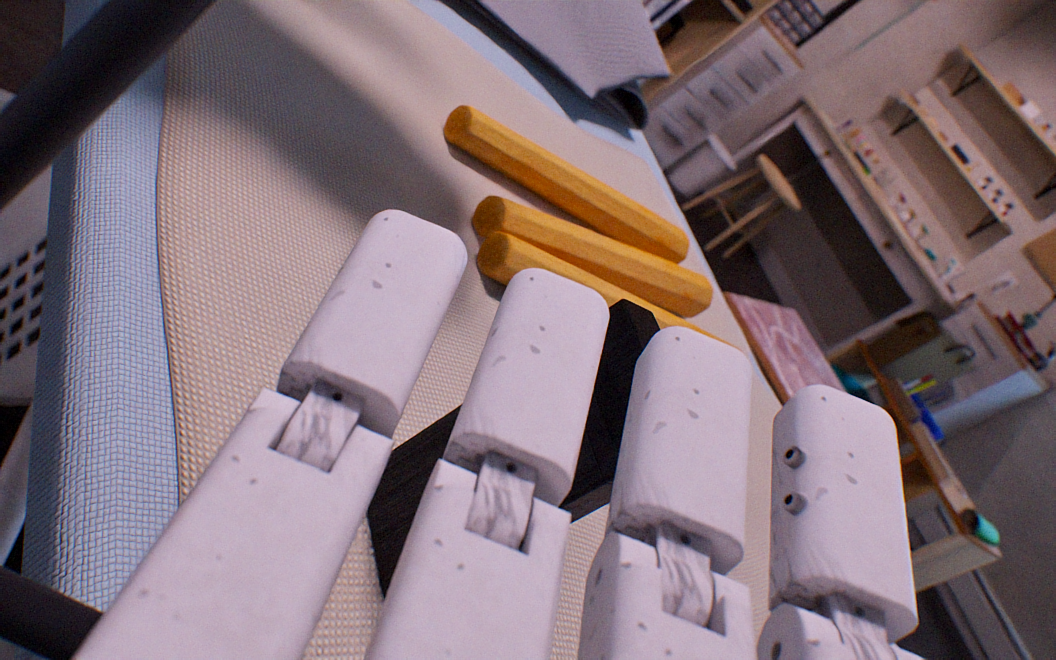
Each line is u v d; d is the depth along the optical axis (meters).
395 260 0.104
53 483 0.137
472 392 0.097
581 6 0.491
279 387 0.095
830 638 0.087
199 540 0.070
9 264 1.105
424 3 0.375
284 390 0.095
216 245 0.185
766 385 0.434
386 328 0.097
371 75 0.292
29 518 0.138
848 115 4.669
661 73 0.487
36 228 1.100
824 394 0.110
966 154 4.372
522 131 0.374
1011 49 4.394
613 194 0.361
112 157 0.179
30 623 0.081
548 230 0.293
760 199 4.974
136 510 0.137
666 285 0.355
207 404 0.159
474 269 0.268
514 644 0.072
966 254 4.219
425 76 0.327
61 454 0.139
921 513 3.924
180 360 0.160
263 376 0.173
